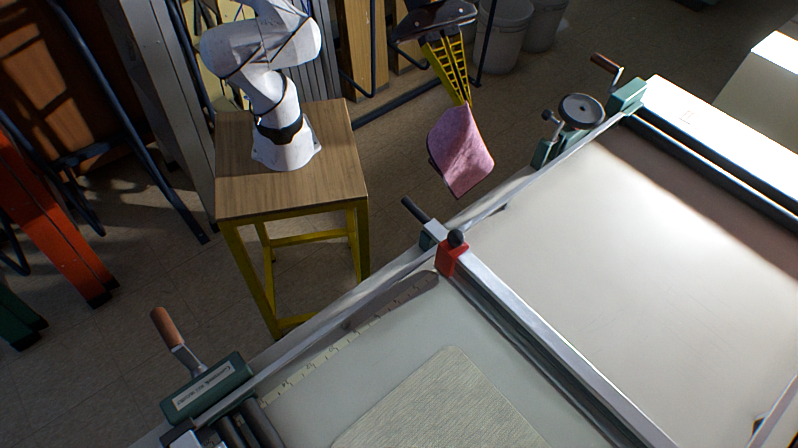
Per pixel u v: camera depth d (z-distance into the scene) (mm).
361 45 2409
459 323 927
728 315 956
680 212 1108
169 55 1505
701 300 974
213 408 778
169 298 1907
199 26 1869
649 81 1393
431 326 921
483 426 813
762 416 822
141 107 2114
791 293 991
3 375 1710
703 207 1119
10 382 1696
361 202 1231
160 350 1782
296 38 991
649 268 1015
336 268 2014
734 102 1453
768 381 880
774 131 1408
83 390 1689
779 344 923
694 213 1108
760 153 1231
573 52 2980
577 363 812
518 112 2632
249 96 1082
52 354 1760
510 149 2462
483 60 2608
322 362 872
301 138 1218
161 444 744
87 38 1792
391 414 820
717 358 903
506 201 1059
